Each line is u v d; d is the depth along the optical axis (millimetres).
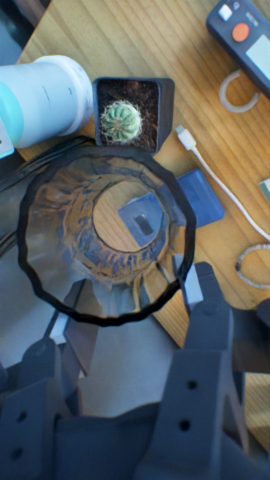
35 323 389
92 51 340
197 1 278
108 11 313
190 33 292
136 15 304
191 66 306
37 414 72
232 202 359
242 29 245
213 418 58
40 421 70
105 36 326
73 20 332
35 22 551
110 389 423
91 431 70
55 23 341
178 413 61
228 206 363
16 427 71
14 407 77
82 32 334
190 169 360
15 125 276
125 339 478
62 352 106
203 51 295
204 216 364
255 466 55
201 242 404
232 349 89
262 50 247
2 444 68
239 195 351
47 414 73
